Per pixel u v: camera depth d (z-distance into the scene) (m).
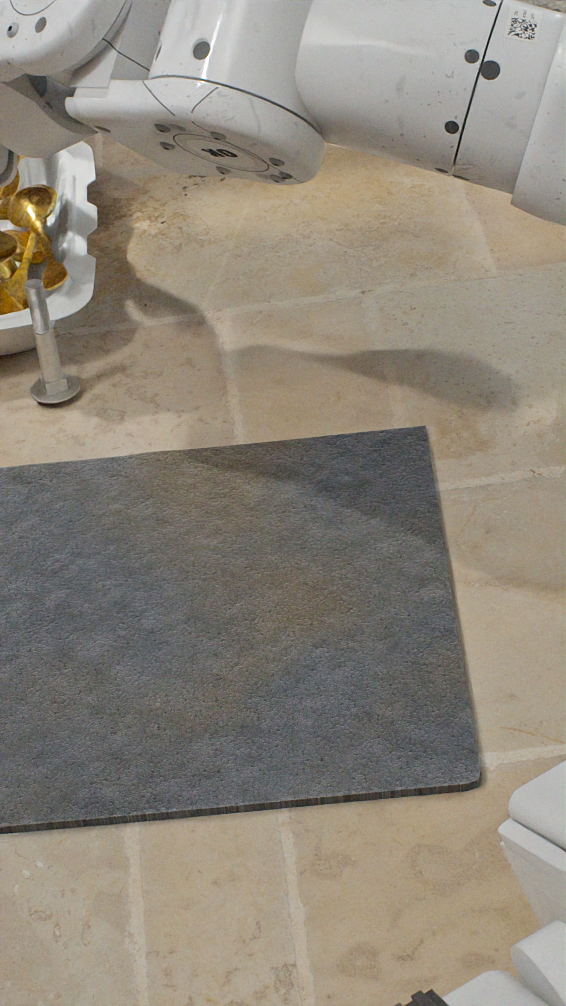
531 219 1.038
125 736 0.747
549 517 0.835
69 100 0.811
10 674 0.782
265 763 0.728
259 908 0.678
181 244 1.054
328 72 0.767
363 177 1.094
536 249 1.013
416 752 0.725
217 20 0.766
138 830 0.713
